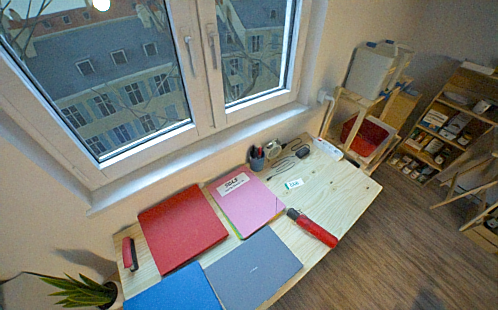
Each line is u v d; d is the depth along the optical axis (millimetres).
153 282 578
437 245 1210
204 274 601
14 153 339
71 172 528
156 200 761
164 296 520
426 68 1411
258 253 634
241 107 817
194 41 509
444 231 1284
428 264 1121
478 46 1045
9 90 309
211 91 666
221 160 864
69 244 596
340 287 1095
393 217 1431
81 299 498
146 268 612
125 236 700
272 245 654
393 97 1274
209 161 817
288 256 620
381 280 1092
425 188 1622
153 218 705
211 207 755
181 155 750
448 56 1232
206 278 591
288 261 607
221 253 659
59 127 419
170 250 632
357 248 1277
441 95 1287
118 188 633
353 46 917
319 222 732
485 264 1053
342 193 827
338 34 778
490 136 1189
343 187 851
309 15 706
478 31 1009
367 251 1251
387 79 902
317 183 877
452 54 1203
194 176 818
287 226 729
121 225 717
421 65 1435
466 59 1093
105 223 654
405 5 978
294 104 1024
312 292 1092
